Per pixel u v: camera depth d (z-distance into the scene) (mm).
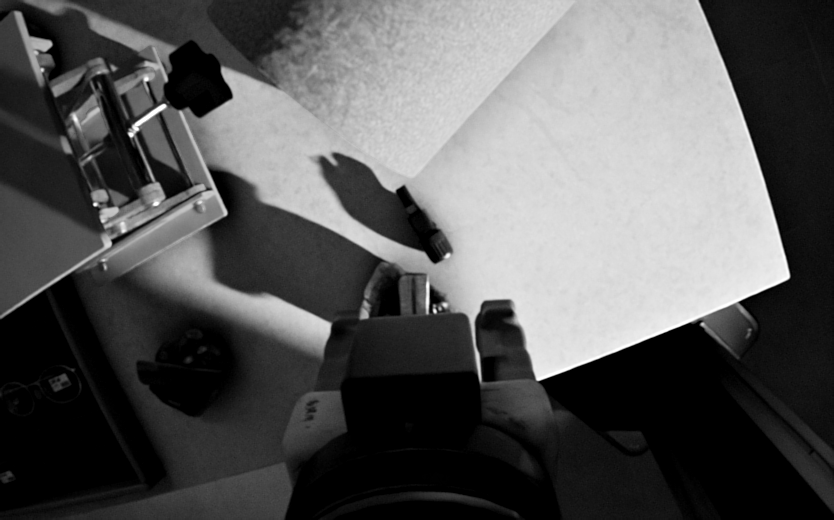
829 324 1183
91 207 252
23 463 503
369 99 236
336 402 144
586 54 351
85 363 431
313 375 431
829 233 1136
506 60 264
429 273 400
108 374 455
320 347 424
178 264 426
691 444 770
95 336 454
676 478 749
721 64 339
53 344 457
